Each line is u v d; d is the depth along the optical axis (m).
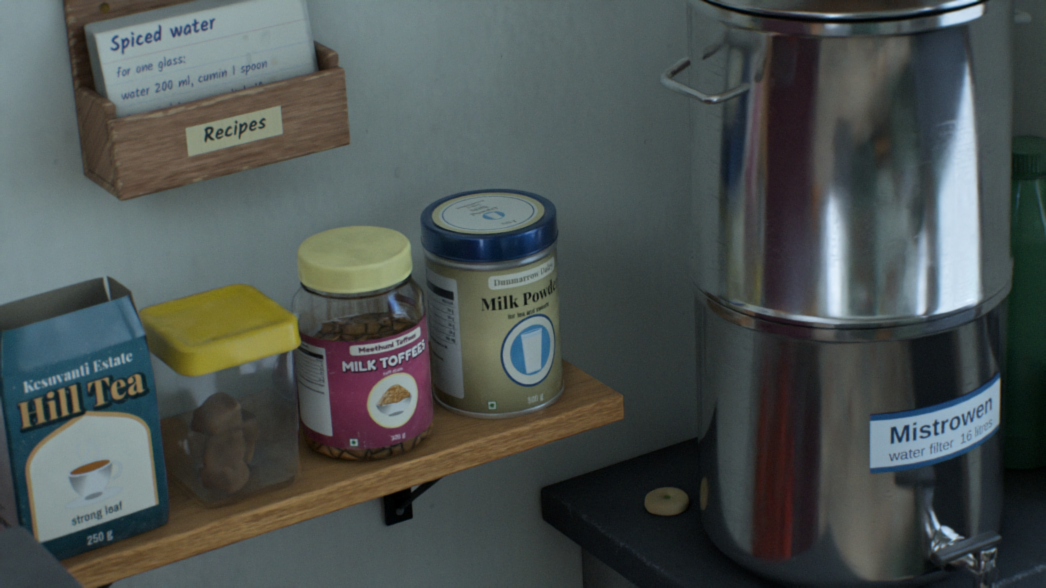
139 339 1.712
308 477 1.820
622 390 2.136
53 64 1.790
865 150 1.786
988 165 1.833
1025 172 2.017
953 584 1.945
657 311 2.128
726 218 1.857
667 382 2.157
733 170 1.835
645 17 2.031
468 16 1.948
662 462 2.146
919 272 1.827
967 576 1.955
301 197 1.923
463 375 1.882
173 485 1.819
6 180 1.799
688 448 2.167
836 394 1.860
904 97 1.774
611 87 2.035
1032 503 2.052
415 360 1.823
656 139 2.073
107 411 1.713
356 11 1.898
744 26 1.781
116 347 1.703
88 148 1.804
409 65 1.935
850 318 1.834
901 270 1.823
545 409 1.898
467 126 1.978
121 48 1.776
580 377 1.944
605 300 2.098
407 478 1.836
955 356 1.867
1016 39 2.226
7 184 1.800
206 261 1.899
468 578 2.115
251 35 1.821
